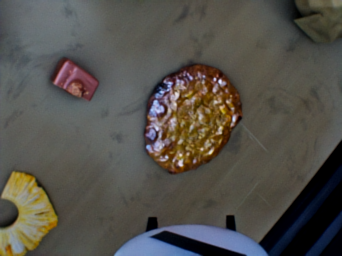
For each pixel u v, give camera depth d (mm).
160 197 378
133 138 350
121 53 325
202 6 341
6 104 298
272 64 387
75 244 356
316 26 369
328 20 342
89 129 332
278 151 420
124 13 316
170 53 342
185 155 363
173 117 348
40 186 328
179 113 348
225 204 411
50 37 298
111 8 311
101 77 324
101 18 310
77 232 353
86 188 345
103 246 368
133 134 349
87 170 341
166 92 340
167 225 390
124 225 371
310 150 440
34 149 317
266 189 429
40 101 309
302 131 427
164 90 339
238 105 373
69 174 335
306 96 415
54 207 338
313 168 450
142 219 377
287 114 411
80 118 326
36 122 312
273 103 400
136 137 351
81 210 349
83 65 315
